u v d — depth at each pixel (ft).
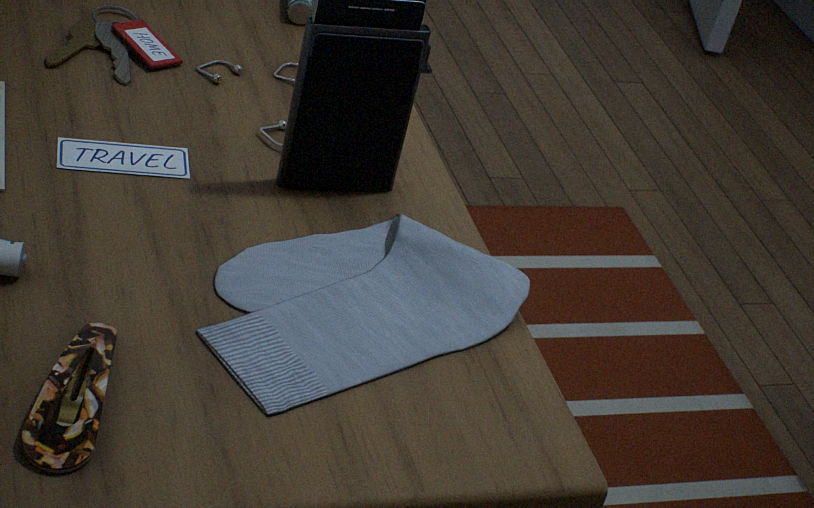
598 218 7.304
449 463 1.855
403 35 2.148
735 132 8.355
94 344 1.855
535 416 1.962
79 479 1.705
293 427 1.848
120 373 1.861
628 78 8.614
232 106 2.427
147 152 2.265
